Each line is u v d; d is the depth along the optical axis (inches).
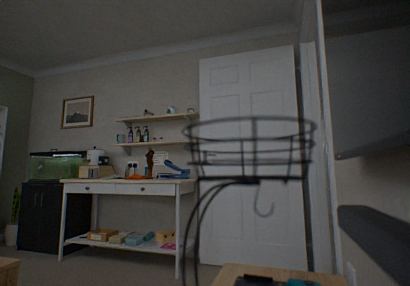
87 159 98.41
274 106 84.43
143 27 93.03
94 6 81.03
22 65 125.17
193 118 100.09
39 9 82.30
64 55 114.82
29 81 131.39
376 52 14.38
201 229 86.69
